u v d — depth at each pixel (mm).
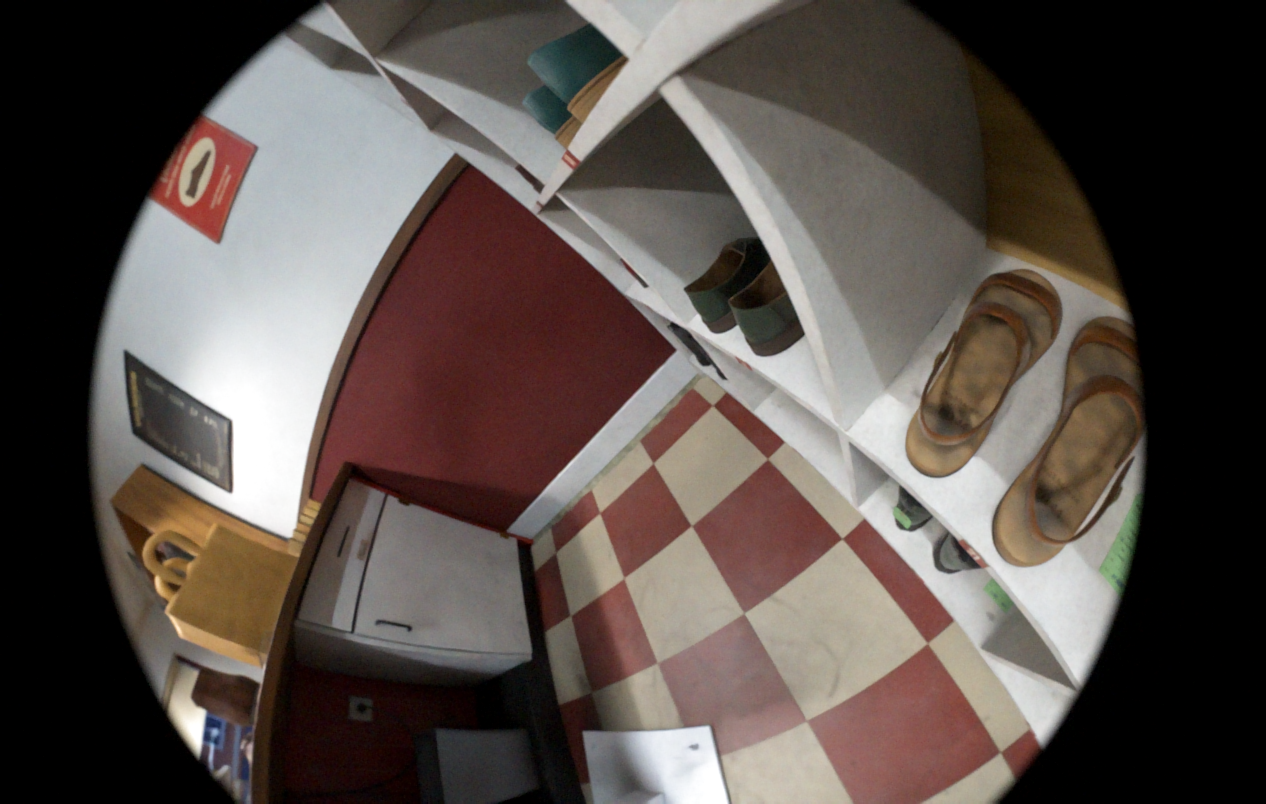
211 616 284
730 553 738
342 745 475
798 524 647
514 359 879
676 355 1040
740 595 664
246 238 359
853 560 519
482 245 656
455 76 197
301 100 229
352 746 497
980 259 181
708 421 994
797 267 138
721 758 463
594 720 726
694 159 356
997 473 141
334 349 650
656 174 361
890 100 76
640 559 932
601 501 1191
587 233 684
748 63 66
